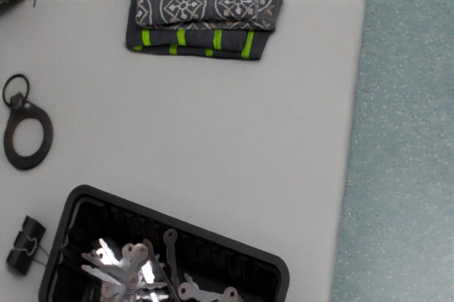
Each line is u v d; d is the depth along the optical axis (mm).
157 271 832
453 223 1618
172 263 815
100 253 857
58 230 819
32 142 903
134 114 892
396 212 1643
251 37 890
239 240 839
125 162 880
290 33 888
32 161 892
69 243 823
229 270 809
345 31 879
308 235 830
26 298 858
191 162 868
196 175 864
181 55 901
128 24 911
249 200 848
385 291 1606
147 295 828
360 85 1722
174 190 863
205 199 856
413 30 1734
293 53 881
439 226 1622
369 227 1644
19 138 907
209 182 860
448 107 1680
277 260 777
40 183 889
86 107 903
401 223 1635
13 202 888
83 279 847
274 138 861
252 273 801
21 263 854
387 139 1683
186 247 812
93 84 909
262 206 845
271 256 779
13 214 885
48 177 889
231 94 881
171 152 874
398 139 1680
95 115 899
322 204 835
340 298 1617
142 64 906
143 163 876
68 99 909
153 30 901
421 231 1625
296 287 818
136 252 830
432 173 1651
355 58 871
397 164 1667
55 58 925
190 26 892
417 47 1723
